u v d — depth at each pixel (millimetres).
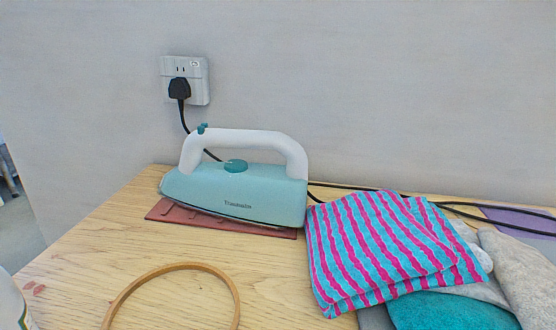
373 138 568
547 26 450
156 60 563
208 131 451
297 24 499
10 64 613
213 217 481
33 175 740
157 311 327
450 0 452
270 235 450
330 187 600
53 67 601
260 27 510
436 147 557
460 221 433
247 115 586
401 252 302
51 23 562
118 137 653
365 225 356
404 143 563
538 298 275
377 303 314
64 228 811
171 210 493
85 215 776
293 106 564
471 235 384
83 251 405
